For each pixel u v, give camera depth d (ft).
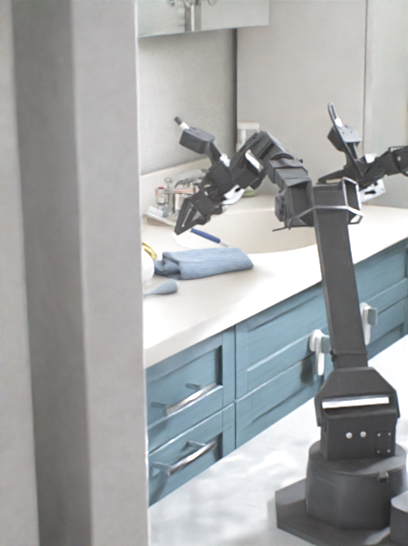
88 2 1.700
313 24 8.779
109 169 1.781
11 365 1.682
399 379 6.335
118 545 1.945
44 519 2.053
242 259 6.826
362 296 7.834
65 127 1.760
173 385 5.921
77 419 1.884
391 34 8.818
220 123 9.222
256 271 6.801
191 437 6.094
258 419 6.773
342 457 4.659
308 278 6.846
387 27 8.738
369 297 7.939
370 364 6.578
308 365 7.196
